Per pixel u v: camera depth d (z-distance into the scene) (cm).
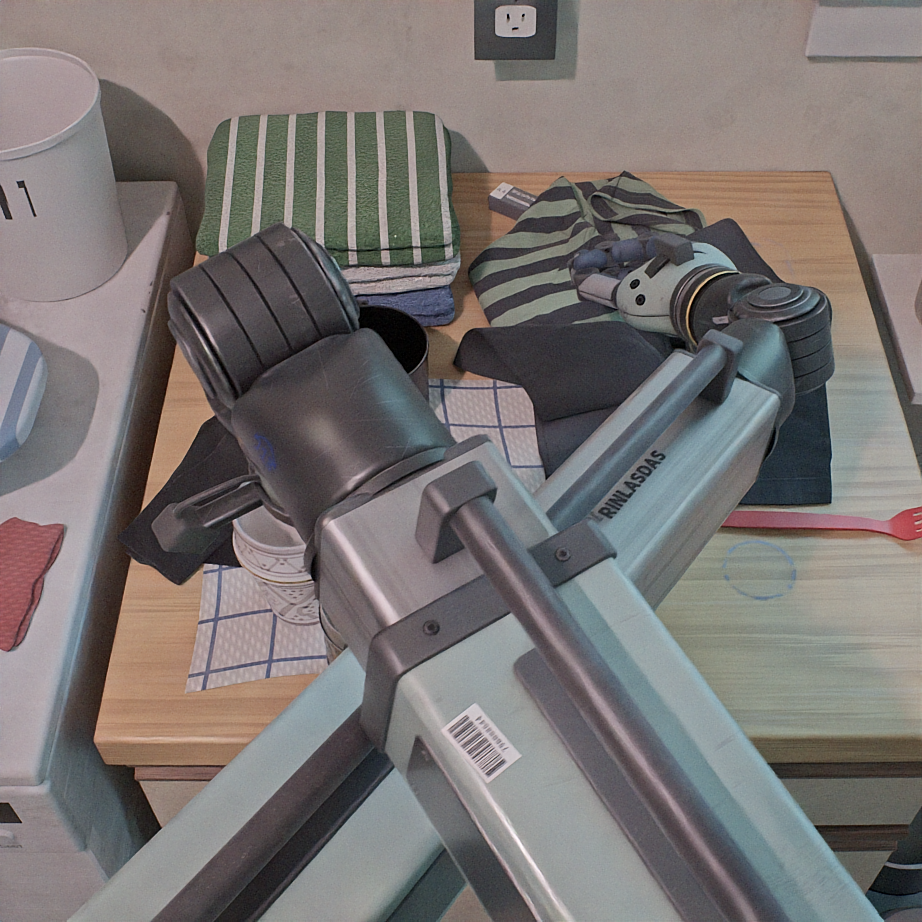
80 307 110.1
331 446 43.9
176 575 92.0
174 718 85.2
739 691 86.0
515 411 102.7
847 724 84.3
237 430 47.2
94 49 113.2
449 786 38.8
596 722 36.0
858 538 94.2
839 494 97.0
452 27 111.5
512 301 108.5
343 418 44.1
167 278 117.5
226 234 102.0
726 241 112.0
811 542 94.1
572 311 107.5
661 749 35.5
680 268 88.7
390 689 39.6
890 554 93.2
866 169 123.2
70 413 102.0
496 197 118.0
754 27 111.3
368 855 45.4
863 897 37.0
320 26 111.4
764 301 78.4
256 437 45.8
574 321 107.5
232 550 93.8
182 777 92.4
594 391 100.8
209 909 40.4
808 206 119.5
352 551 41.4
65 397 103.2
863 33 109.9
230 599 91.2
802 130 119.7
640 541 60.3
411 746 41.4
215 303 46.5
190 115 118.7
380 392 45.0
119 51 113.3
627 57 113.8
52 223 103.9
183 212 124.0
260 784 47.2
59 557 92.8
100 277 111.1
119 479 101.4
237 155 108.9
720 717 39.2
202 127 119.7
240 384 47.1
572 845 36.7
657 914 36.0
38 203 101.8
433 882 48.0
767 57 113.7
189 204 126.9
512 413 102.6
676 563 65.1
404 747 42.4
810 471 98.1
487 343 106.4
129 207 119.0
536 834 36.7
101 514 96.5
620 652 39.9
